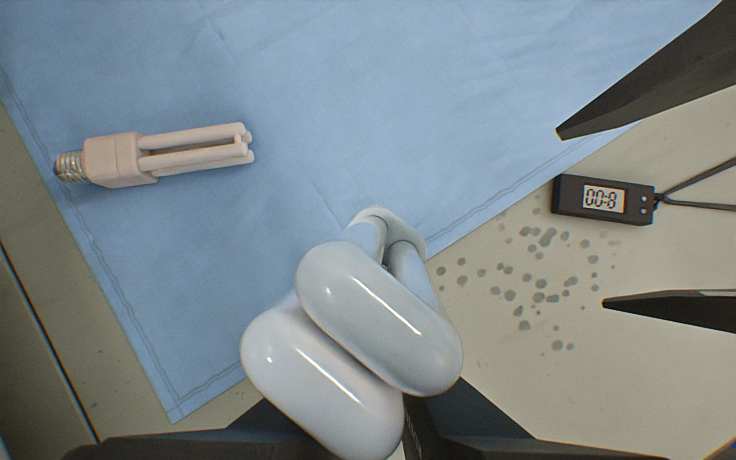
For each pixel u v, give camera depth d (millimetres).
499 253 283
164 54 312
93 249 291
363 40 309
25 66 314
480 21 307
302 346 53
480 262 282
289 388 51
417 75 303
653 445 262
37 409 277
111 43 315
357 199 291
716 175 286
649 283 277
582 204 275
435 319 53
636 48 300
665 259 278
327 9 313
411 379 50
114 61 313
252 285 284
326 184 293
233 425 69
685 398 265
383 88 302
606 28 303
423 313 52
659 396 266
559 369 270
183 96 306
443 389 51
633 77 97
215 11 316
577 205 274
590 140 292
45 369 281
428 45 306
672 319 91
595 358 271
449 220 286
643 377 268
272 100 304
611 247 281
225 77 308
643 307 95
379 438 51
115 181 275
